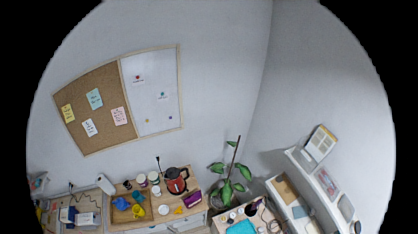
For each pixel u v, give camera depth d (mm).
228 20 458
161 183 1090
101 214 742
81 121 500
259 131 1101
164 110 763
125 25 290
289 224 905
